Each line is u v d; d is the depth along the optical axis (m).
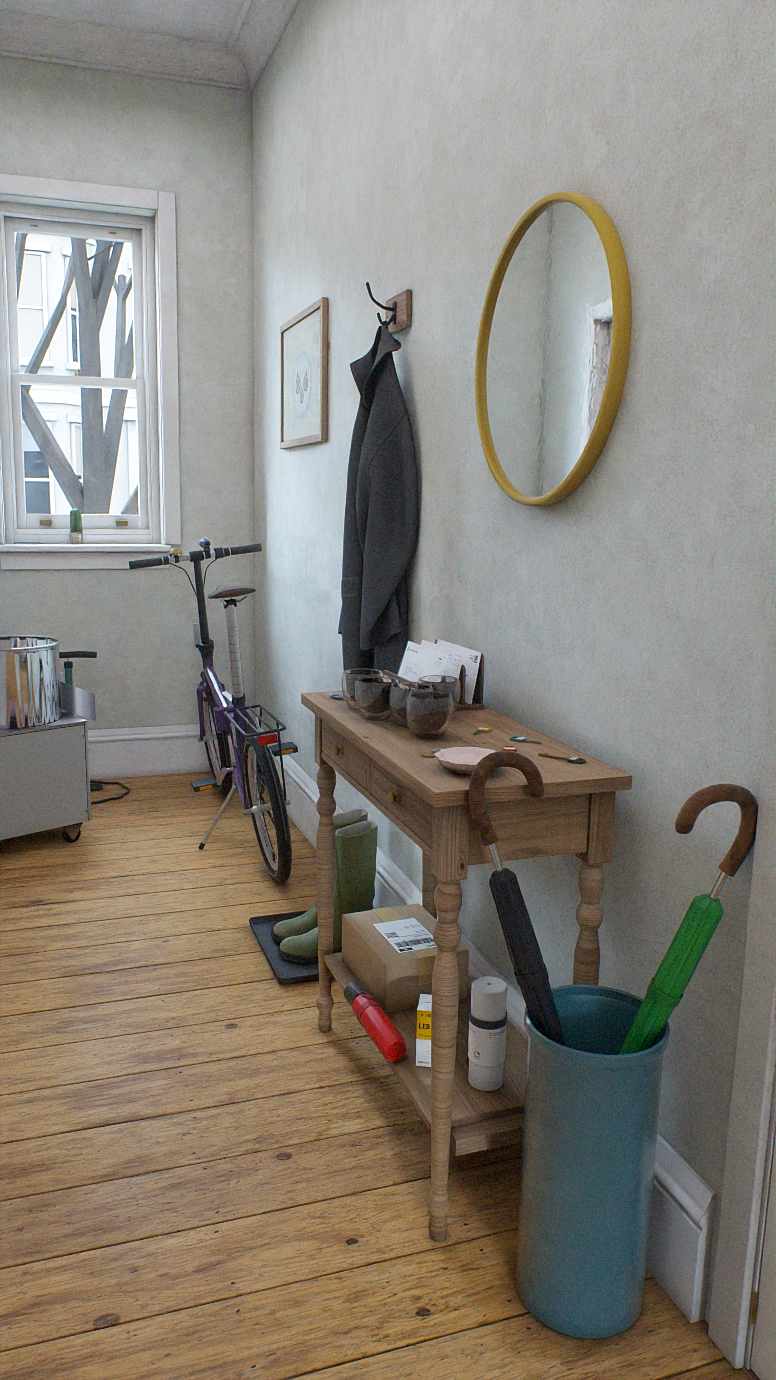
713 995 1.444
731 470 1.358
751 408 1.314
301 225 3.431
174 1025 2.320
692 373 1.429
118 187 3.970
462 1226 1.684
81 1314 1.483
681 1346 1.443
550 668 1.872
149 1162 1.834
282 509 3.873
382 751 1.694
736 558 1.356
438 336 2.317
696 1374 1.395
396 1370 1.397
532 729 1.879
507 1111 1.691
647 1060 1.376
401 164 2.495
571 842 1.589
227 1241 1.639
